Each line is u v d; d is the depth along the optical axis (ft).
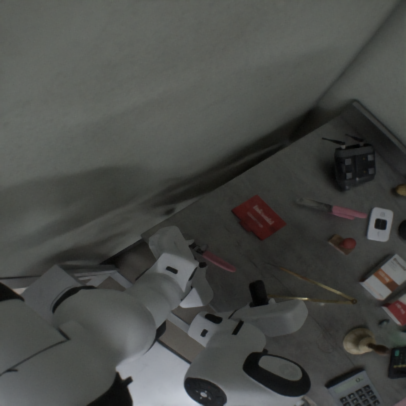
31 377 0.912
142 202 3.285
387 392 2.926
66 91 1.096
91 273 3.899
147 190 2.978
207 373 1.766
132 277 5.788
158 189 3.178
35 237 2.325
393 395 2.921
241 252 3.139
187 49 1.276
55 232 2.505
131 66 1.179
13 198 1.583
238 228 3.179
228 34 1.330
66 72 1.004
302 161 3.328
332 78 3.005
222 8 1.127
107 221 3.161
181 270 2.287
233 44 1.435
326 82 3.022
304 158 3.335
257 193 3.248
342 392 2.870
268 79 2.111
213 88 1.778
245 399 1.733
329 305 3.078
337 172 3.166
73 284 2.976
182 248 2.624
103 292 1.299
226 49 1.446
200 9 1.068
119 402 0.996
